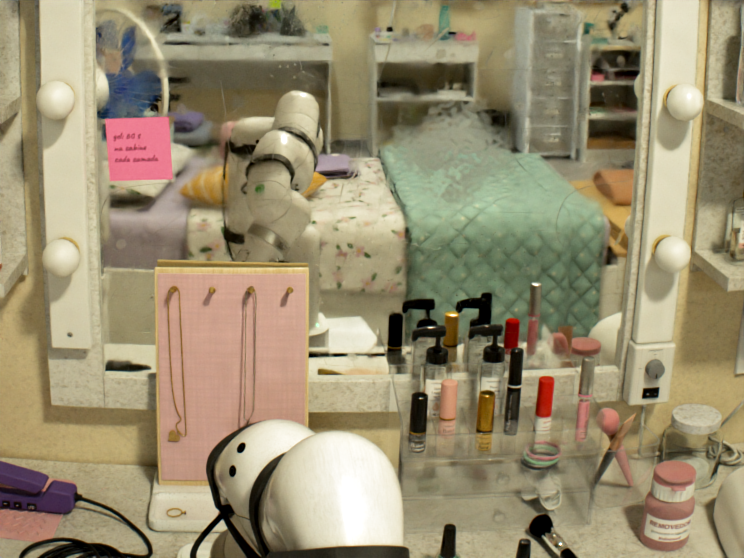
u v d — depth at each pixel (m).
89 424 1.282
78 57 1.183
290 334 1.222
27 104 1.242
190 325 1.217
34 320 1.268
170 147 1.224
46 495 1.140
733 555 0.996
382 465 0.572
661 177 1.205
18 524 1.115
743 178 1.250
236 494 0.678
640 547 1.063
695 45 1.191
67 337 1.215
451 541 1.020
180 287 1.219
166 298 1.217
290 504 0.556
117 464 1.288
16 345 1.271
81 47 1.184
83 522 1.135
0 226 1.175
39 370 1.275
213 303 1.220
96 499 1.191
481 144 1.228
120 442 1.285
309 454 0.573
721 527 1.055
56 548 1.059
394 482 0.569
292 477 0.566
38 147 1.212
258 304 1.222
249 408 1.213
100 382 1.242
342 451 0.572
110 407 1.245
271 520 0.584
